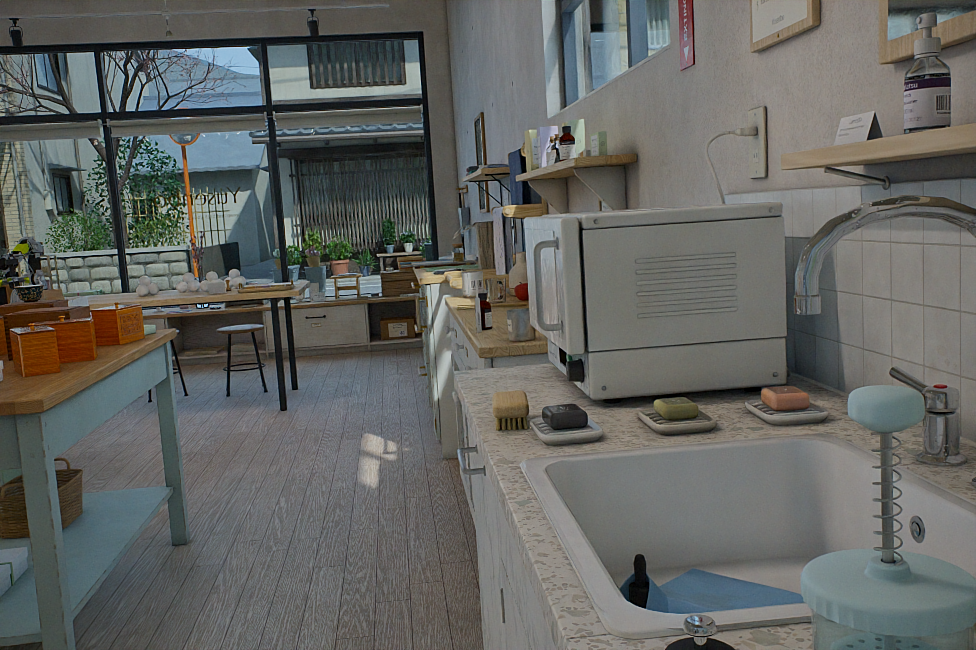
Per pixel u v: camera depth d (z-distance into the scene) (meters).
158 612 2.913
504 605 1.356
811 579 0.473
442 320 4.407
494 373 1.761
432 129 8.571
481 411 1.436
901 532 0.969
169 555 3.411
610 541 1.131
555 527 0.887
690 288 1.396
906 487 0.959
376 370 7.198
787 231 1.553
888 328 1.260
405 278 8.358
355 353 8.172
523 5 4.149
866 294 1.311
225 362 8.121
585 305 1.390
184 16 8.236
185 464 4.704
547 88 3.740
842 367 1.397
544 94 3.786
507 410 1.295
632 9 2.708
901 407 0.444
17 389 2.311
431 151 8.636
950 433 1.021
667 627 0.667
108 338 3.095
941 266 1.130
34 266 6.019
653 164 2.326
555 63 3.732
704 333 1.408
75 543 2.918
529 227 1.675
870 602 0.443
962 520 0.867
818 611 0.461
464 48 7.052
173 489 3.484
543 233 1.518
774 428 1.224
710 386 1.418
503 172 4.448
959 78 1.086
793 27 1.467
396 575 3.080
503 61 4.938
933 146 0.942
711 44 1.867
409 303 8.722
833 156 1.150
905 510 0.961
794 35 1.490
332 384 6.709
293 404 6.065
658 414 1.287
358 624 2.730
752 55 1.669
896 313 1.237
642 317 1.393
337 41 8.454
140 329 3.213
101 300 5.905
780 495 1.149
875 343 1.297
